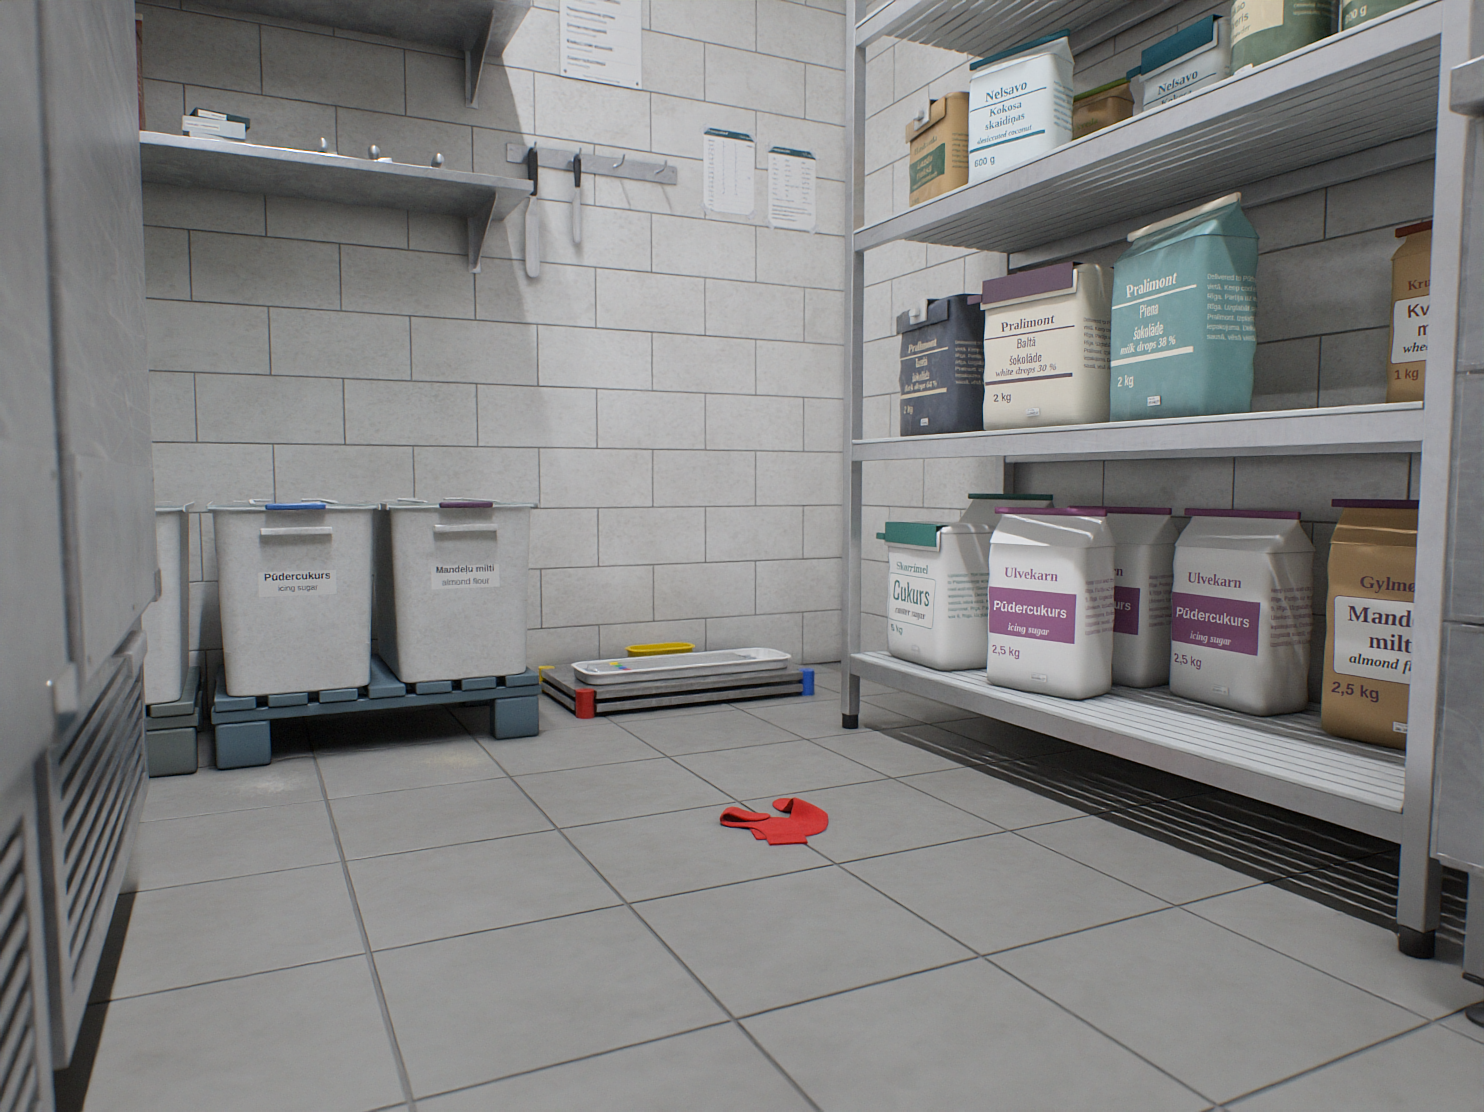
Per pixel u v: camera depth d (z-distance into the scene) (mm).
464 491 2431
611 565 2606
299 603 1841
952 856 1399
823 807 1611
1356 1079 871
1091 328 1614
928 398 1939
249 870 1346
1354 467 1582
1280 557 1513
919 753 1933
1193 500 1854
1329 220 1604
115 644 831
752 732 2096
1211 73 1582
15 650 468
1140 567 1723
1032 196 1769
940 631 1891
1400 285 1336
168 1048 920
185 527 1938
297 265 2239
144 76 2088
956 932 1162
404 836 1478
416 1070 888
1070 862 1376
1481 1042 930
